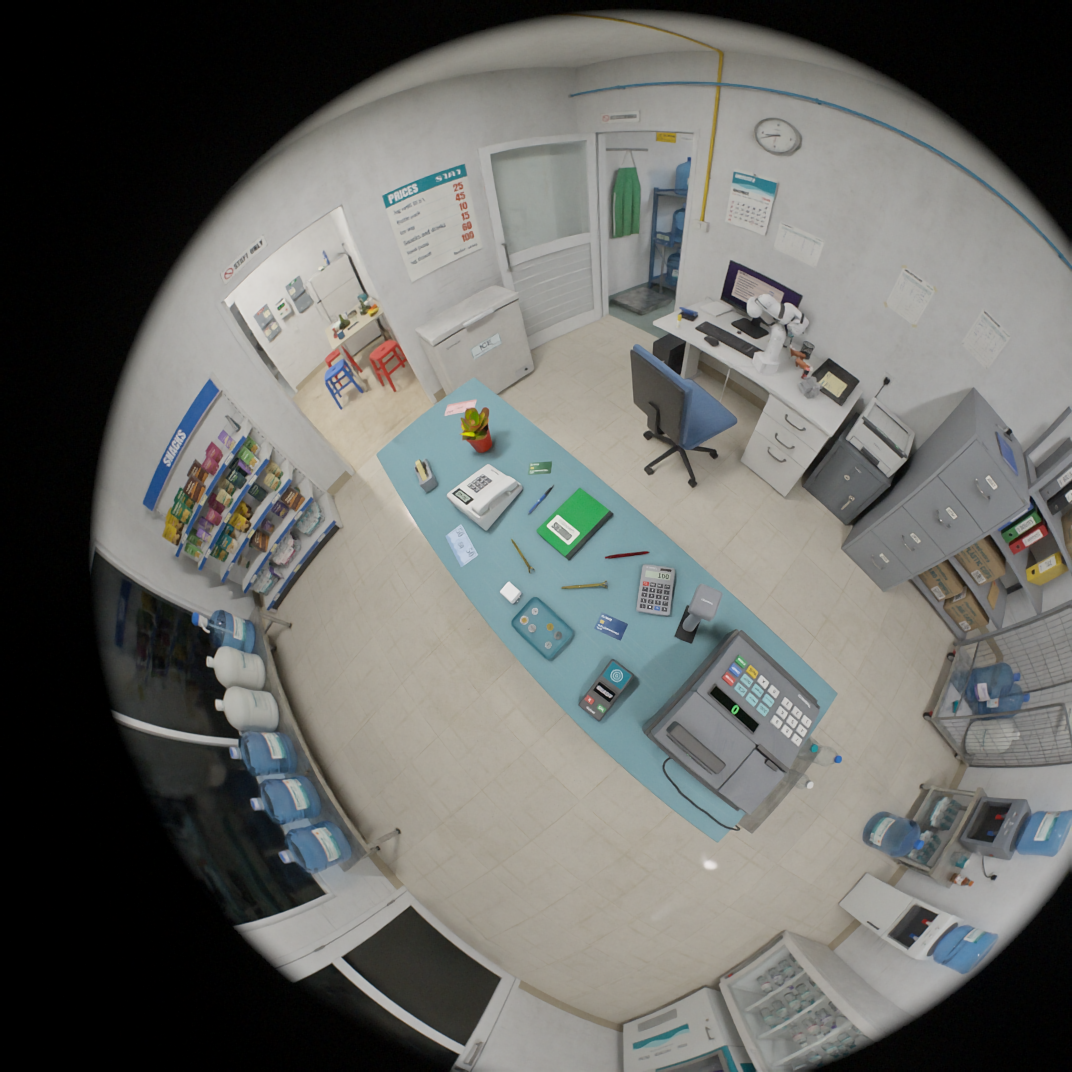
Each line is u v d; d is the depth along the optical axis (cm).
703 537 207.5
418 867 121.7
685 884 129.6
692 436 179.3
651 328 291.8
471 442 112.5
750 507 216.3
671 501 216.4
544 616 97.7
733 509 215.4
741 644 82.4
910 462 162.8
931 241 61.9
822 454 234.1
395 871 116.5
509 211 154.8
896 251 83.6
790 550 205.6
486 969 82.2
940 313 90.4
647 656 94.5
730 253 159.2
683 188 219.1
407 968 45.7
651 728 77.6
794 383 164.4
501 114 66.6
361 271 202.0
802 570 200.6
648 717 88.1
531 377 261.0
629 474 223.4
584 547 106.3
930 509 129.2
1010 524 105.4
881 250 90.0
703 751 58.6
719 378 259.0
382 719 158.9
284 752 96.5
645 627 97.5
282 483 144.9
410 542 203.0
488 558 104.4
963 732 137.5
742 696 74.4
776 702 75.2
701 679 78.5
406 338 185.1
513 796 149.2
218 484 103.3
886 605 191.9
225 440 86.1
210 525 100.1
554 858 135.5
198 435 69.7
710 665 83.6
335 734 150.0
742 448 234.7
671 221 257.3
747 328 182.7
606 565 104.3
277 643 167.9
